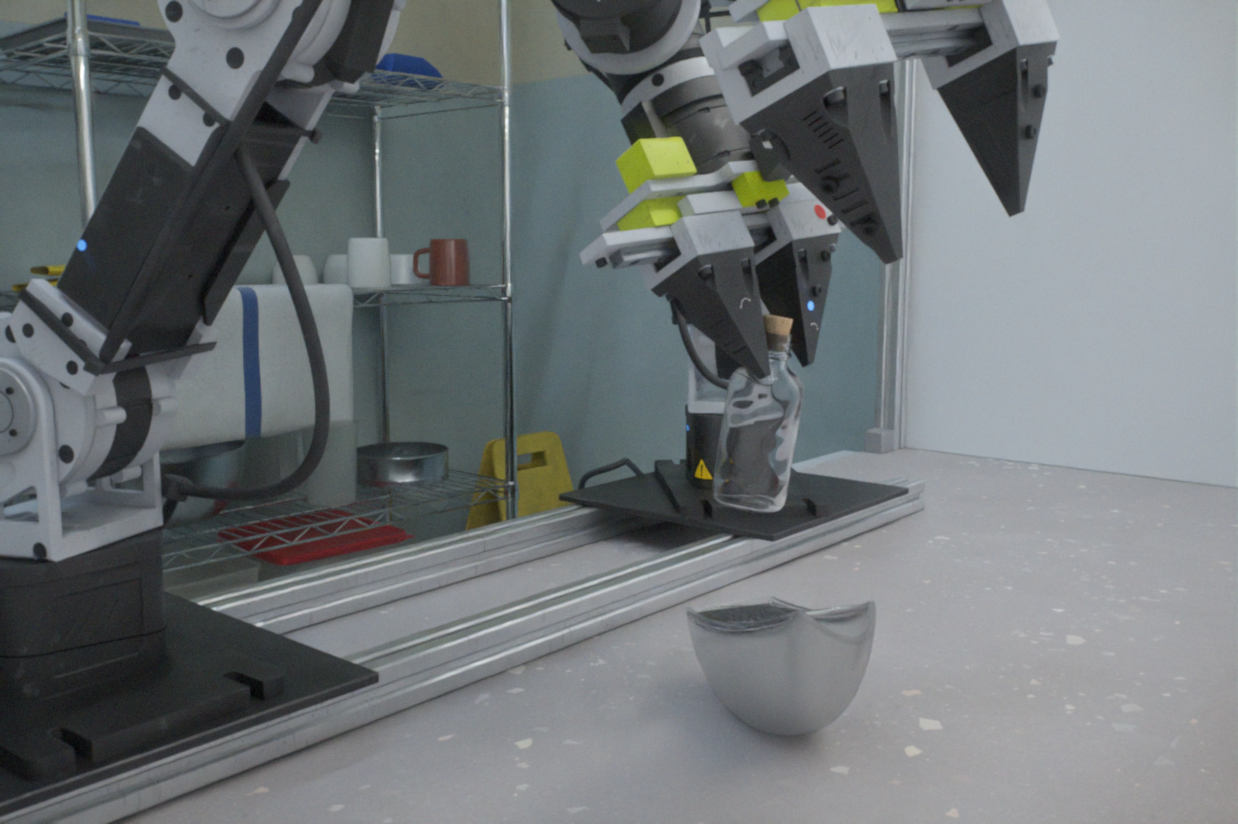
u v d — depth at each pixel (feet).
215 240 1.740
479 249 9.197
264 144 1.684
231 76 1.563
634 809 1.733
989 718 2.064
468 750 1.936
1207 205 3.979
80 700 1.763
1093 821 1.695
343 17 1.564
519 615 2.330
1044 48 1.545
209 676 1.860
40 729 1.657
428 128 8.714
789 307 1.989
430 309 8.891
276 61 1.496
